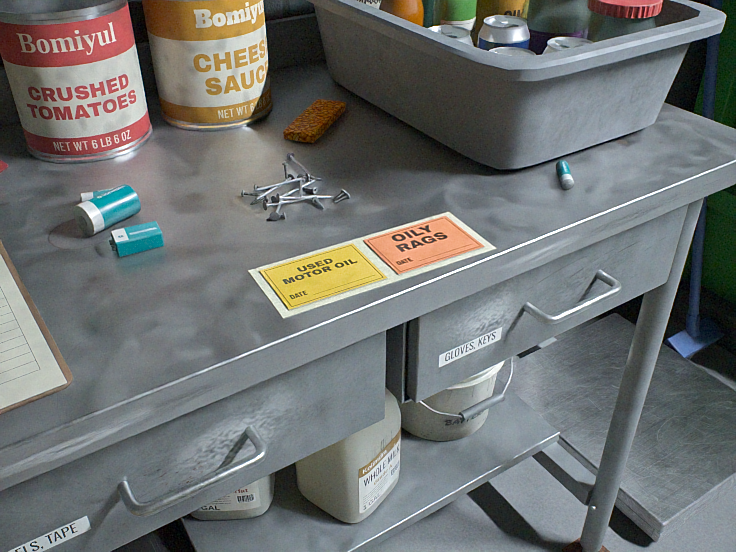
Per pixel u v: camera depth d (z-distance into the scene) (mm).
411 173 858
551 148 849
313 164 880
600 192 817
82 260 708
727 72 1686
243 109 964
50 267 698
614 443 1230
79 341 606
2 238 742
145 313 637
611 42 781
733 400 1669
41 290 667
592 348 1822
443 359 798
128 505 606
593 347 1825
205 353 593
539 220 767
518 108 786
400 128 968
